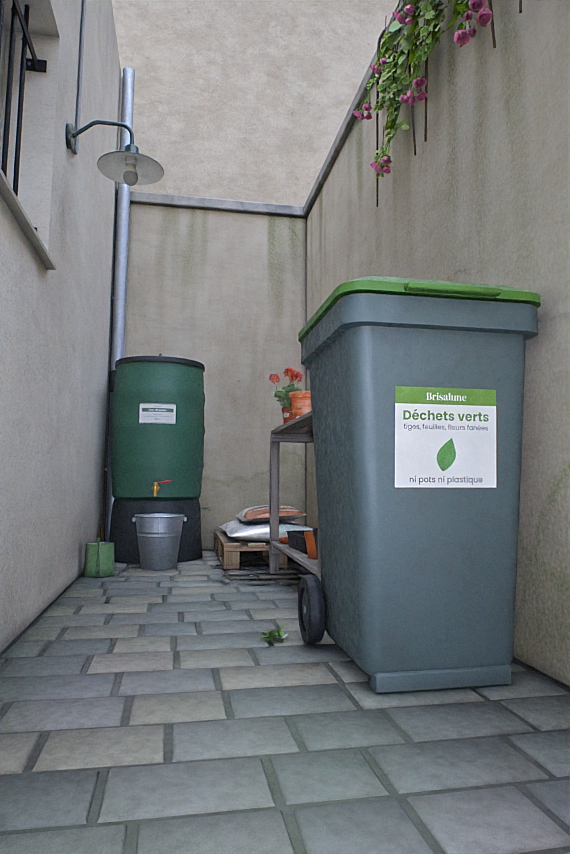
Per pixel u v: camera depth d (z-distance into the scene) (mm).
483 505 1312
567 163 1328
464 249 1812
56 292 2122
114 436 3355
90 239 2870
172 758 968
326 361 1503
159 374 3293
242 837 745
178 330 3910
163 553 2976
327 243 3534
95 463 3241
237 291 4010
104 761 947
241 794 849
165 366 3309
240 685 1305
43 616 1967
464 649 1288
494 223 1639
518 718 1138
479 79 1737
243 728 1078
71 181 2345
